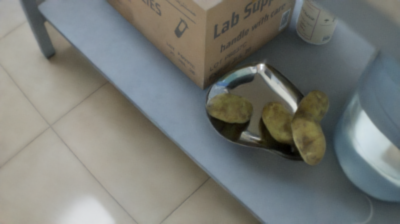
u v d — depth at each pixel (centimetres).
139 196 97.3
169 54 93.8
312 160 76.0
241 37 86.7
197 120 87.6
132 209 95.6
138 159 102.2
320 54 97.8
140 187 98.5
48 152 102.3
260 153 84.1
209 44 79.1
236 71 90.1
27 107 109.0
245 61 95.9
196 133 86.0
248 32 87.5
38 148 102.8
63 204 95.4
